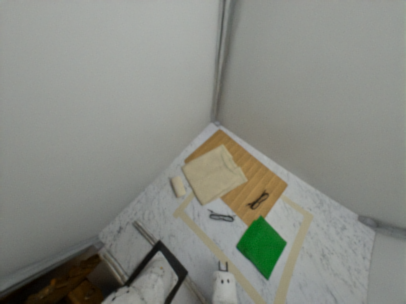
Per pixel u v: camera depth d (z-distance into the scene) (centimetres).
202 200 53.3
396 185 39.0
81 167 26.2
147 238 48.3
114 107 23.3
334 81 28.2
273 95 37.5
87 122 21.8
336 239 54.1
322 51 26.3
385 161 35.2
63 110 19.1
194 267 47.7
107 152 28.2
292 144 47.5
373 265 51.9
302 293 47.8
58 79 17.2
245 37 31.9
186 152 63.7
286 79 32.6
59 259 38.9
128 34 19.4
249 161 63.4
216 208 55.0
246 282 47.3
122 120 25.9
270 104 40.3
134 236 50.1
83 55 17.4
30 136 18.8
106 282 115.7
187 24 25.4
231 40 34.4
